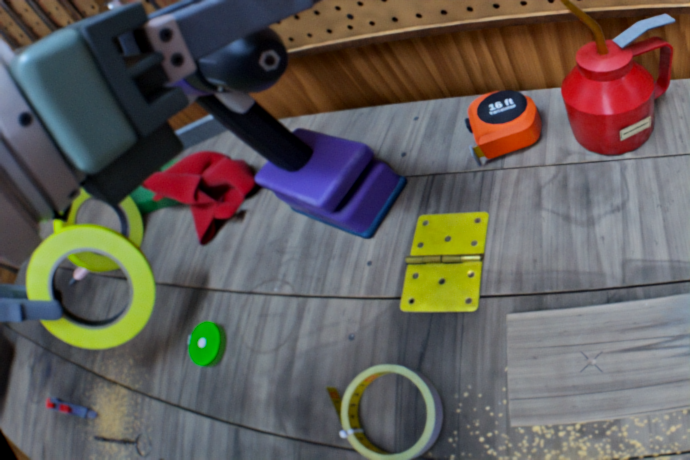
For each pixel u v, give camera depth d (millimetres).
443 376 251
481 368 257
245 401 210
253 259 296
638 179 368
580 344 256
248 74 146
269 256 300
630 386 238
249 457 180
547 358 248
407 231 327
